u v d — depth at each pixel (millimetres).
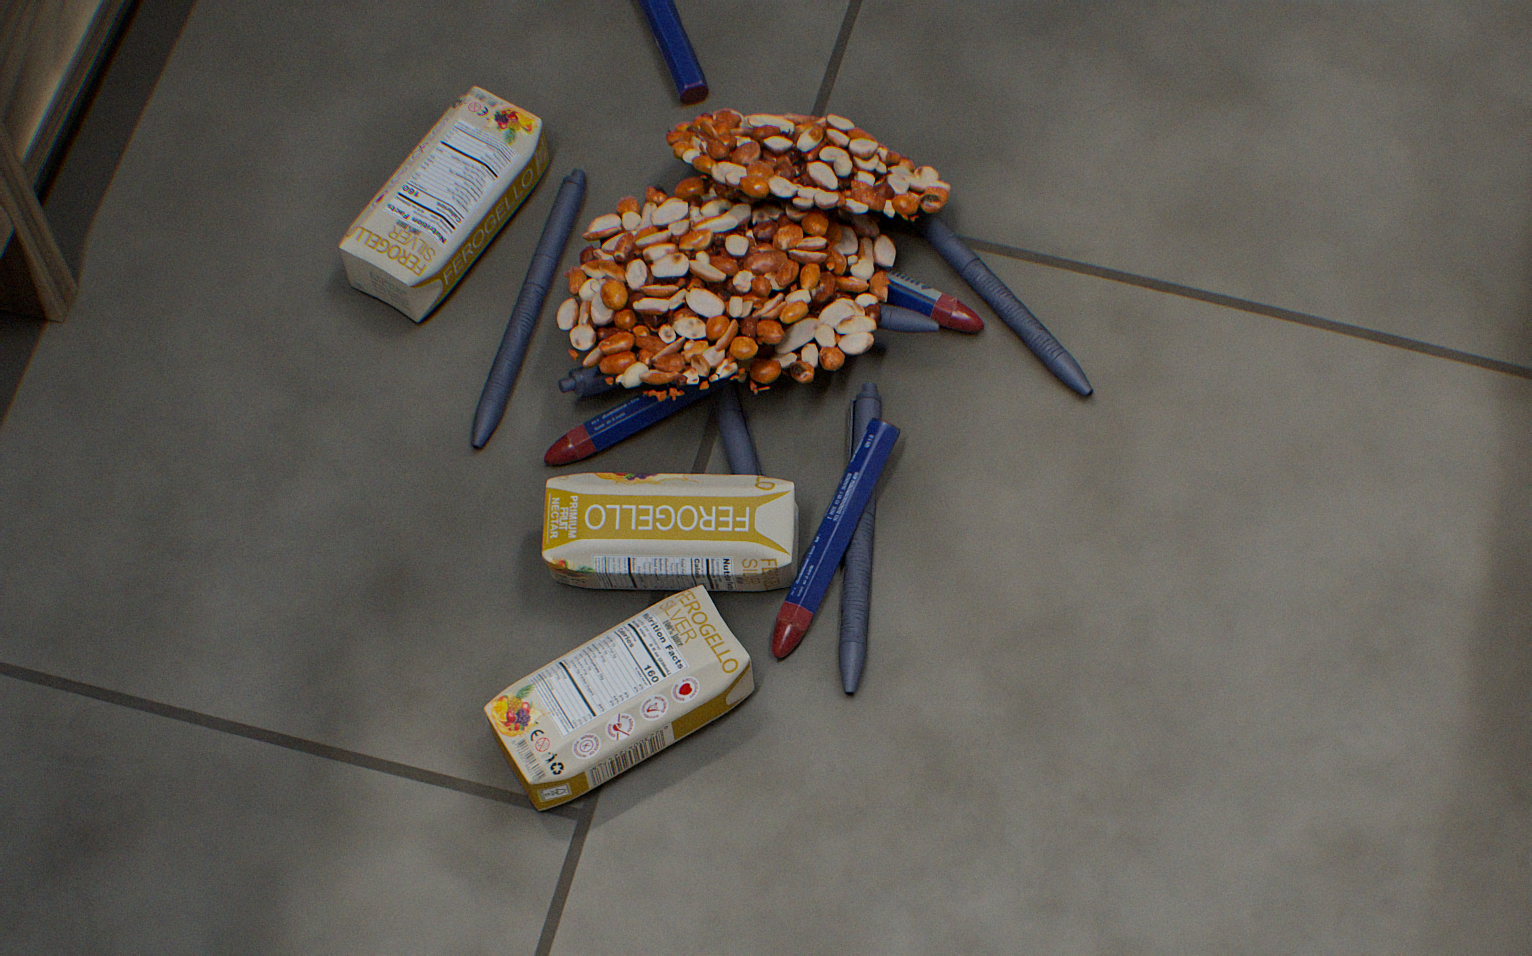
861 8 1293
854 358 1218
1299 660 1159
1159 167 1255
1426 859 1125
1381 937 1112
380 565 1184
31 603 1180
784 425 1206
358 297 1236
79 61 1179
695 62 1268
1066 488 1192
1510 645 1161
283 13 1300
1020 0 1293
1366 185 1251
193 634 1173
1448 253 1236
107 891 1128
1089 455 1198
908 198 1179
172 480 1202
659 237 1160
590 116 1271
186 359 1225
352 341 1227
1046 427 1204
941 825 1134
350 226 1251
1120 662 1160
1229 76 1275
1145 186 1251
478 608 1175
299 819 1139
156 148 1271
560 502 1141
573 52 1286
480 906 1124
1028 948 1113
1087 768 1142
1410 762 1141
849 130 1208
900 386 1213
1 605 1180
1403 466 1194
